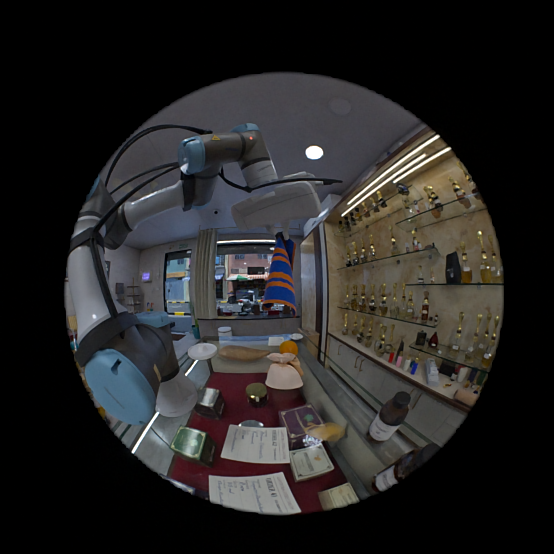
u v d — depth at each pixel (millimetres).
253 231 2794
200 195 162
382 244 926
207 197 182
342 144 555
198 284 2068
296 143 636
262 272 2997
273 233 267
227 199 1485
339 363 1246
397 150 219
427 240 458
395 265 813
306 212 199
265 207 217
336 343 1352
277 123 397
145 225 1280
